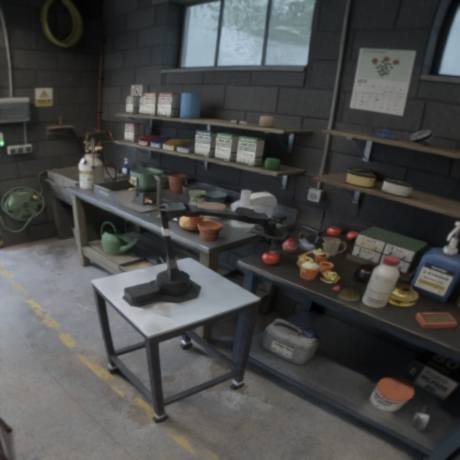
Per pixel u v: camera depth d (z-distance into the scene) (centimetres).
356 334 201.9
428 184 156.6
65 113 301.5
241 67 199.1
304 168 199.7
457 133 138.7
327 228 200.6
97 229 310.9
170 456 134.5
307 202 206.3
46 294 252.1
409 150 156.9
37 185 317.2
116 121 308.0
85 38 274.3
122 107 294.4
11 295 245.2
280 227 207.4
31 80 264.3
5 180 293.4
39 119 287.7
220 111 224.8
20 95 265.0
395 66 143.7
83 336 211.5
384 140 139.4
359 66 155.0
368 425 155.7
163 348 208.7
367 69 153.1
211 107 228.9
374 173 173.3
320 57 166.5
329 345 191.4
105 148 332.6
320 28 159.0
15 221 317.0
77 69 286.0
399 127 155.7
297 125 192.4
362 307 126.3
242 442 144.9
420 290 134.8
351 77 160.8
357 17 144.7
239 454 138.1
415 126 150.4
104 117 318.6
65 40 260.8
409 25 132.1
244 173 230.1
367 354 184.1
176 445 140.8
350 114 169.6
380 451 140.1
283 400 173.1
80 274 285.3
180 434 147.3
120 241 272.5
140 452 135.1
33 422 143.3
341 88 166.8
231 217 134.4
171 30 231.8
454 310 125.6
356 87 160.9
